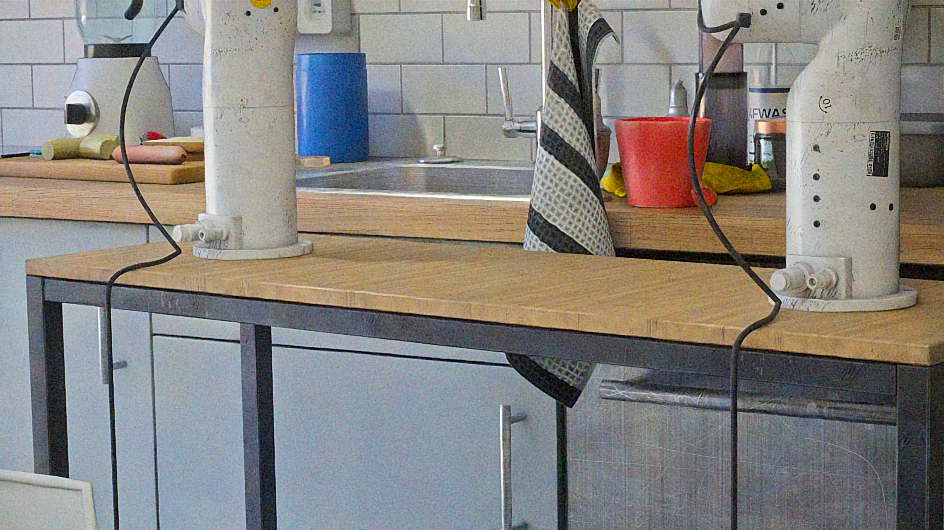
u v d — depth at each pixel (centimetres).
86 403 282.9
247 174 220.7
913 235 217.2
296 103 332.8
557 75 225.7
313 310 198.5
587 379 226.6
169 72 345.6
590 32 225.1
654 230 232.9
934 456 160.8
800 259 178.8
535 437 246.4
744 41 180.3
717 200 245.8
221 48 219.3
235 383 269.1
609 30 224.8
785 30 177.8
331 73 311.5
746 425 232.7
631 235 234.5
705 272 203.9
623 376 240.1
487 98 314.3
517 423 247.5
